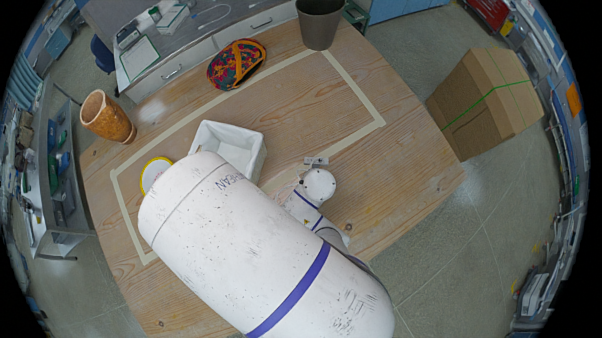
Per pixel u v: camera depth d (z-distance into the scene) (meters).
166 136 1.117
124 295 0.923
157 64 1.092
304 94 1.152
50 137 1.591
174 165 0.188
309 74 1.179
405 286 1.614
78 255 1.663
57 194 1.546
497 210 1.716
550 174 1.761
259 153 0.921
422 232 1.710
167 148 1.102
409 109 1.129
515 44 2.113
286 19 1.379
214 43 1.259
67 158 1.600
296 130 1.109
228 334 0.895
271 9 1.222
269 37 1.245
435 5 2.153
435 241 1.687
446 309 1.532
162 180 0.179
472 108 1.396
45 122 1.209
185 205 0.174
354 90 1.154
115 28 1.084
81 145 1.948
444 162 1.062
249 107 1.140
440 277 1.612
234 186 0.199
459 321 1.482
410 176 1.050
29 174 0.969
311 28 1.019
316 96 1.148
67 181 1.515
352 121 1.115
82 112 0.757
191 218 0.171
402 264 1.658
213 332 0.895
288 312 0.154
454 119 1.654
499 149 1.858
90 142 1.951
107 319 1.507
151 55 1.103
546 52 1.185
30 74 1.286
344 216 1.016
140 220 0.179
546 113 1.997
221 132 0.936
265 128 1.114
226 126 0.898
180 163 0.190
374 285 0.193
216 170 0.203
